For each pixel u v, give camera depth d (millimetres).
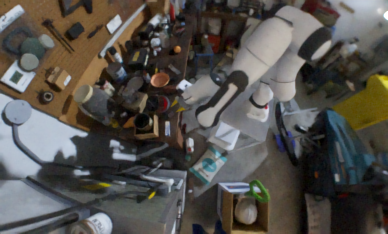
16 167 256
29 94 313
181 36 1214
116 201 376
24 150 301
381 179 501
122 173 946
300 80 2333
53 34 367
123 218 282
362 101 1063
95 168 794
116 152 1089
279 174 1492
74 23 464
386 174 1309
